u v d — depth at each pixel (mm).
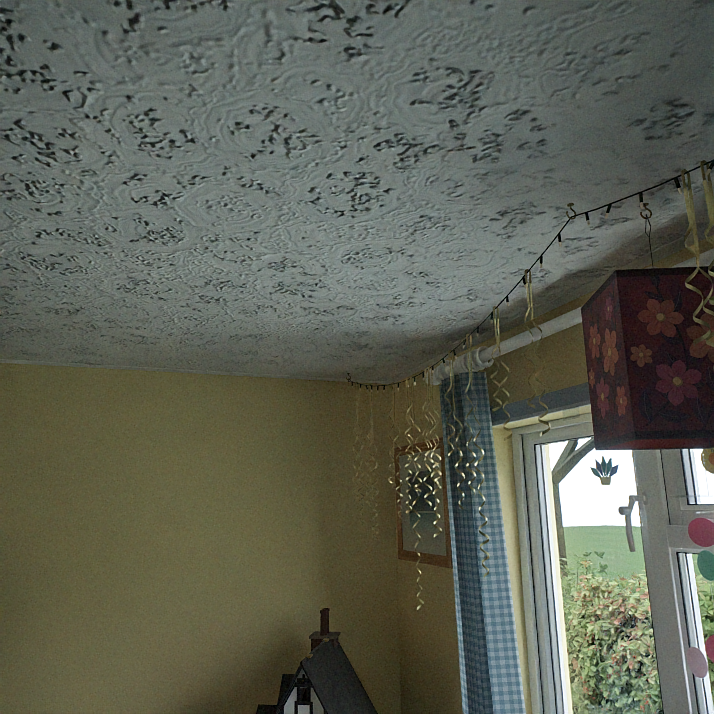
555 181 1049
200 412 2448
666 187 1076
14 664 2068
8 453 2194
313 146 936
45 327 1837
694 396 953
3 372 2244
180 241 1261
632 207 1146
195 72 775
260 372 2490
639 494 1609
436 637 2232
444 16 693
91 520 2236
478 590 1750
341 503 2562
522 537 2043
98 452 2292
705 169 1021
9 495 2167
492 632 1689
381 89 811
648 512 1565
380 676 2463
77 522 2219
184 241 1261
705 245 1281
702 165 840
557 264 1412
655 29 718
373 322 1835
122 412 2350
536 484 2035
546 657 1922
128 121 871
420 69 775
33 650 2094
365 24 702
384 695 2452
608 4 681
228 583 2346
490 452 1806
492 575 1724
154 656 2210
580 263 1409
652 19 703
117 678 2158
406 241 1276
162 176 1014
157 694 2188
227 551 2370
